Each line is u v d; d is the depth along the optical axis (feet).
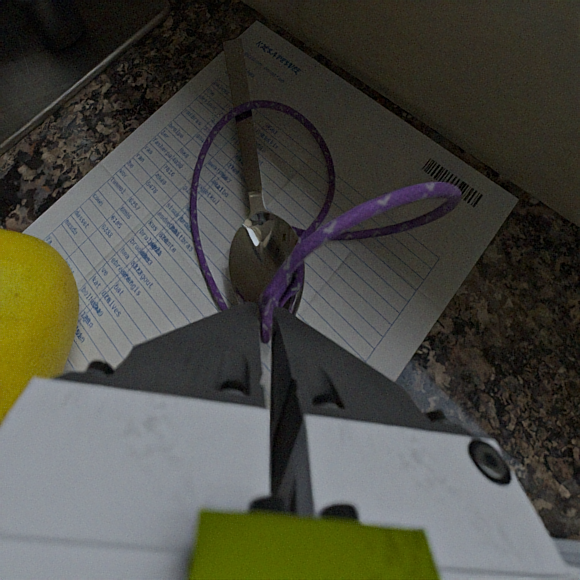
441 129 0.624
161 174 0.639
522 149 0.533
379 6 0.563
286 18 0.737
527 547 0.165
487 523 0.169
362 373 0.277
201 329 0.291
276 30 0.754
